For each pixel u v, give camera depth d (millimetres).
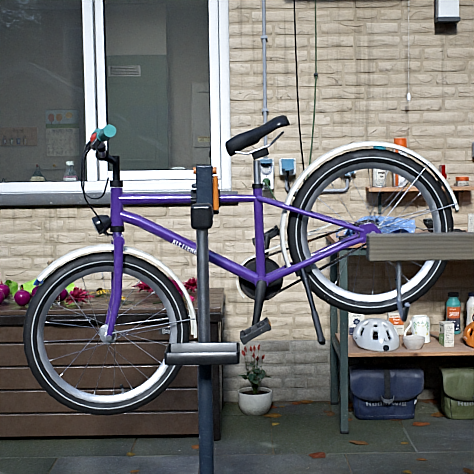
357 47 4700
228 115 4814
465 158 4750
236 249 4792
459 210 4774
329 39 4694
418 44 4696
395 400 4459
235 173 4757
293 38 4694
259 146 4745
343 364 4269
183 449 4111
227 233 4784
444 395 4495
